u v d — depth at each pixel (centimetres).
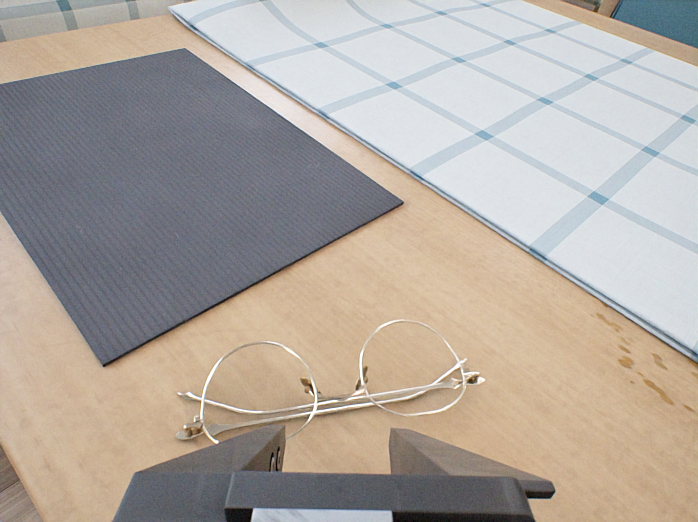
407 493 8.0
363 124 40.0
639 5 85.3
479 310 27.5
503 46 56.4
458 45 55.0
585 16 72.7
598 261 31.1
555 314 28.0
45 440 19.5
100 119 36.2
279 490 8.0
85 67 41.7
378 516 7.6
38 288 24.8
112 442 19.8
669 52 65.3
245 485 8.0
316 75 45.4
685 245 33.1
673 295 29.3
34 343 22.6
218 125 37.7
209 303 25.2
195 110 38.8
